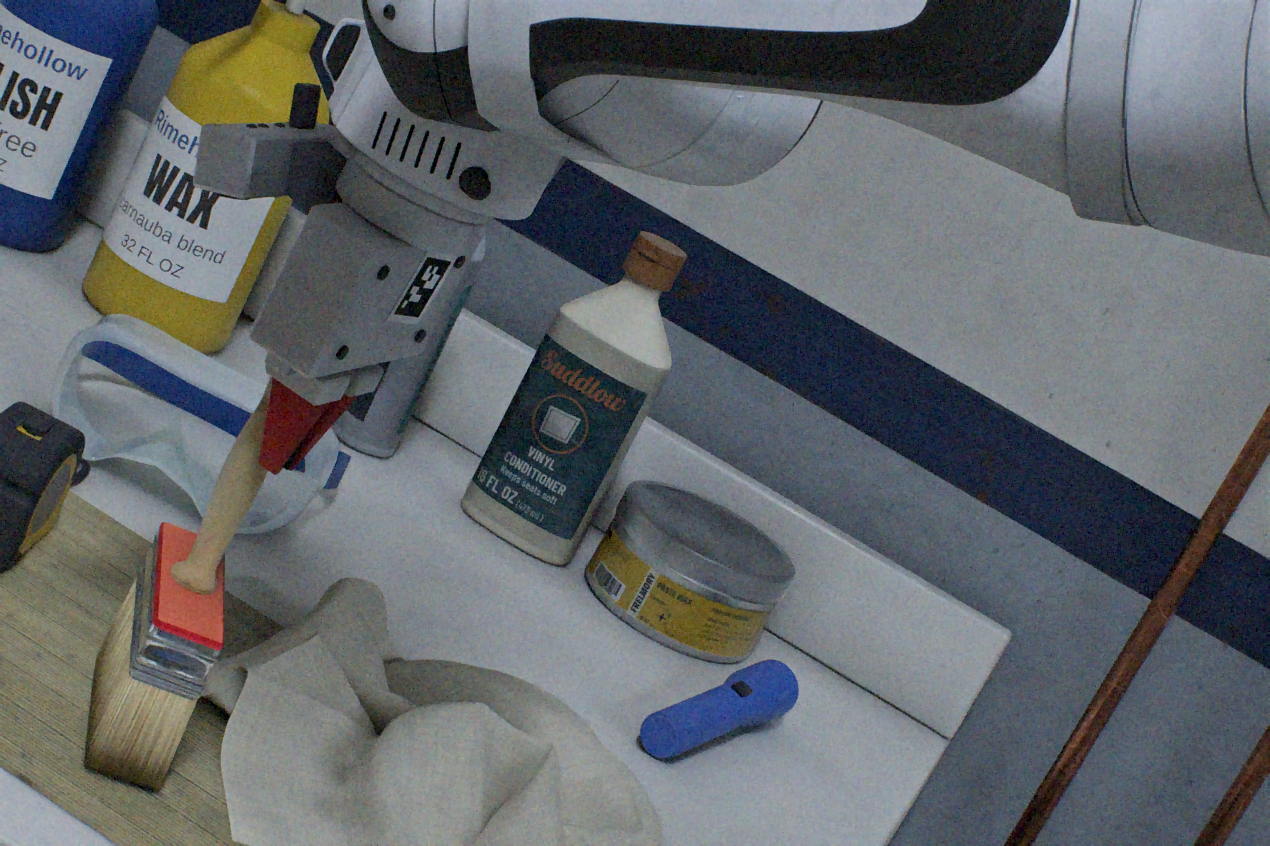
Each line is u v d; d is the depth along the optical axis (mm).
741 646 1446
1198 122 643
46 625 1070
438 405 1585
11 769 946
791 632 1533
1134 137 654
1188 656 1487
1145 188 666
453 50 750
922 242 1503
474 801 1050
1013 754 1529
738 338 1547
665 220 1551
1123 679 1463
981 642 1497
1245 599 1472
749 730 1368
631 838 1102
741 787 1287
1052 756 1521
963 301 1500
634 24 713
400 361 1462
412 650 1246
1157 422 1474
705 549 1426
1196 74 639
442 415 1585
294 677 1079
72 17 1465
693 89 795
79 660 1055
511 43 737
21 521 1088
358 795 1029
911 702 1515
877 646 1517
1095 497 1491
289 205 1499
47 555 1136
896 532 1532
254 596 1213
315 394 935
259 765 1040
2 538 1090
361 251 893
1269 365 1449
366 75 897
